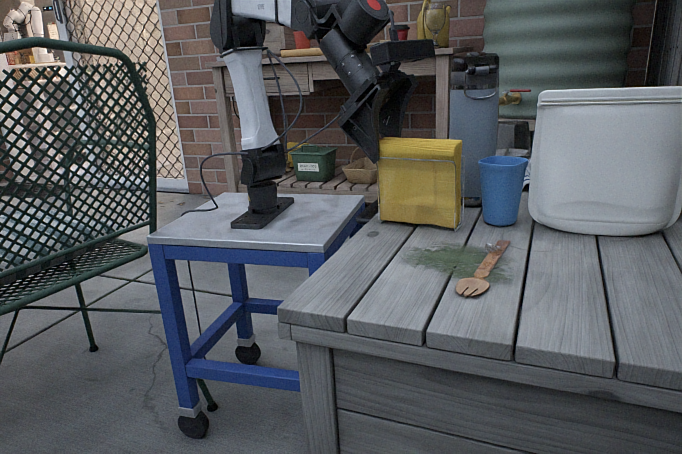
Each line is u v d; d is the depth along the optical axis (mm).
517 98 1809
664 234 718
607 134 690
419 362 523
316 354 587
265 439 1155
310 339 570
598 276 601
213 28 972
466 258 670
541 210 755
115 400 1322
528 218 811
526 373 480
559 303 545
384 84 721
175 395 1327
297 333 574
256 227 1001
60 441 1188
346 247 736
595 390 459
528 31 1728
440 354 510
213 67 2377
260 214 1064
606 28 1679
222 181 3192
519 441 526
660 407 441
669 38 1736
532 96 1784
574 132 704
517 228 770
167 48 3024
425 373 544
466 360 500
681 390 430
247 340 1399
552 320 513
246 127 1015
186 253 992
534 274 616
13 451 1166
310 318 560
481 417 534
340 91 2690
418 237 758
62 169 4347
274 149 1039
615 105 682
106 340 1613
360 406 595
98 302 1877
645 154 679
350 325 542
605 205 706
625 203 696
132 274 2109
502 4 1783
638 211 694
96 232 1097
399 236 767
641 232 702
